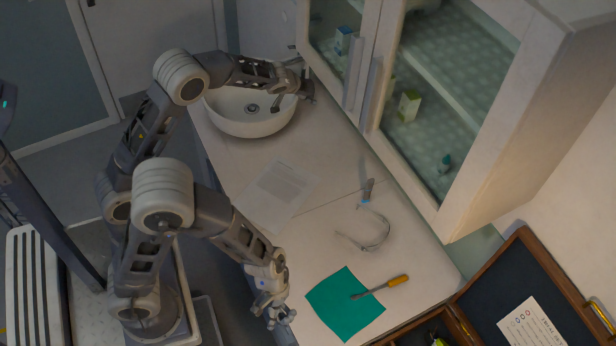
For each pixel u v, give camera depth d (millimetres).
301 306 1344
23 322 975
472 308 1313
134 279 803
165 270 1114
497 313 1212
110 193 1006
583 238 909
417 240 1504
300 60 1719
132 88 2848
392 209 1578
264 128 1650
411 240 1504
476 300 1286
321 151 1726
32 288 1030
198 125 1780
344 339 1285
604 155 793
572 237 940
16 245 1100
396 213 1568
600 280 892
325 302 1354
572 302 932
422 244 1496
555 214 970
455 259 1446
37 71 2391
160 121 928
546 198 982
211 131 1763
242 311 2238
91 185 2661
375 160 1712
